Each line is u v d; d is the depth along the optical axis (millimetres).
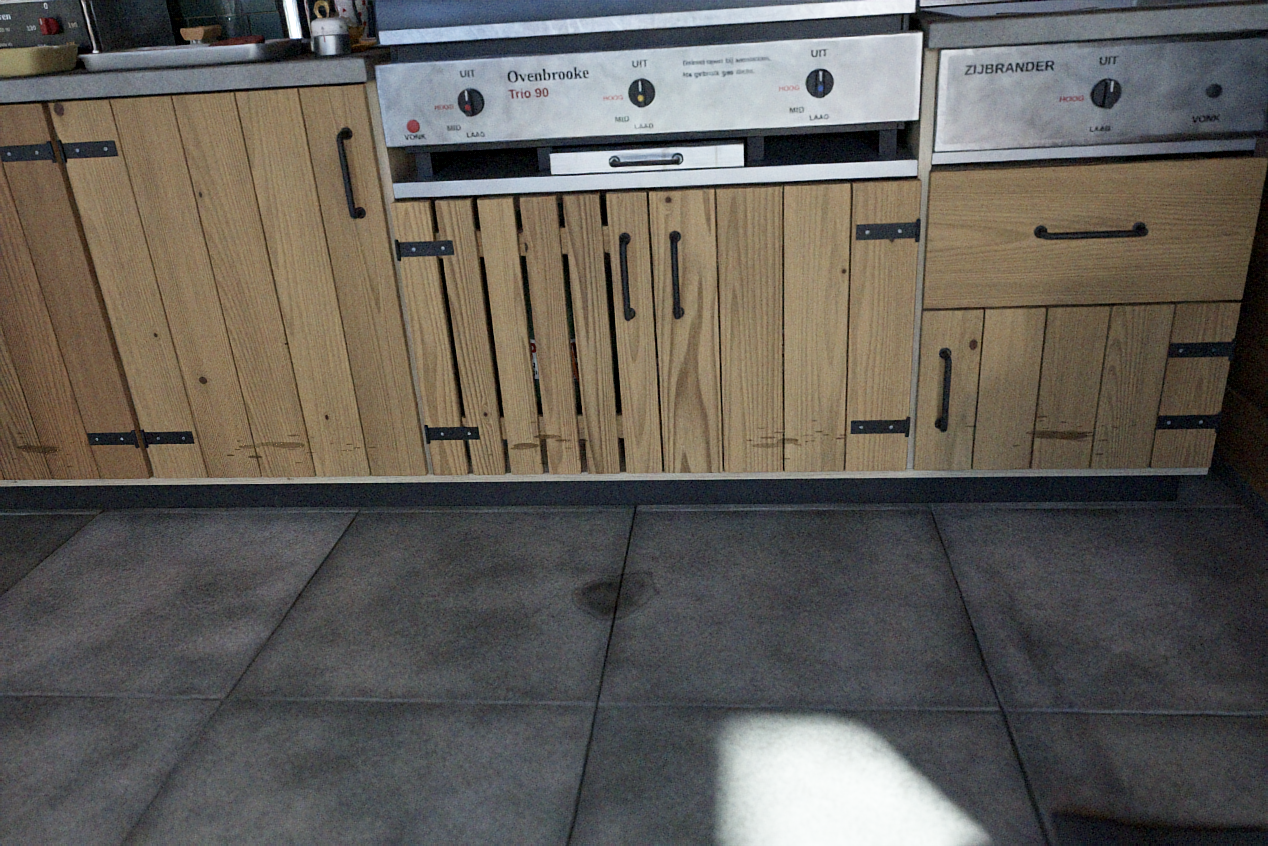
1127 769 1319
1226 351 1735
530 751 1421
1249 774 1298
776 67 1626
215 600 1837
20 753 1485
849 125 1704
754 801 1309
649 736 1434
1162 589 1684
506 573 1859
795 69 1624
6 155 1810
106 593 1883
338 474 2018
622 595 1769
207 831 1320
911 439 1884
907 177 1794
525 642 1659
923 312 1763
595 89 1668
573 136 1703
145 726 1524
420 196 1788
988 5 2017
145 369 1964
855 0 1596
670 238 1750
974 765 1343
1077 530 1873
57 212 1848
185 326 1917
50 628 1787
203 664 1659
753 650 1601
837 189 1691
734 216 1727
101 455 2056
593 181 1746
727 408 1875
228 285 1873
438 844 1275
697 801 1315
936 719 1429
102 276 1892
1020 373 1791
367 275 1838
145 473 2063
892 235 1710
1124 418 1805
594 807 1316
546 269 1799
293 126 1739
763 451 1904
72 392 2002
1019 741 1379
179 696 1587
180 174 1795
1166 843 1184
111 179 1812
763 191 1705
